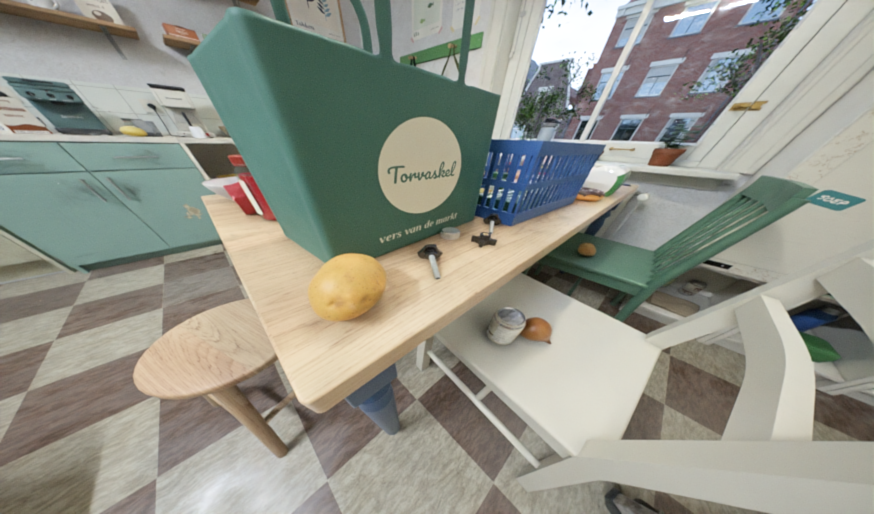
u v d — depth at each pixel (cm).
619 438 33.5
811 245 64.5
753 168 85.9
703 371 84.3
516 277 72.5
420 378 77.9
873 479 11.9
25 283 116.2
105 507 48.9
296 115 16.3
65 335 88.4
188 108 138.9
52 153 98.0
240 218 43.7
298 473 54.9
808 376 22.0
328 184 20.9
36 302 104.1
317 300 17.3
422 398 71.9
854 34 64.2
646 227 119.1
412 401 70.9
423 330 20.4
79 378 73.6
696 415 70.3
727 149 95.6
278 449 55.5
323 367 16.3
